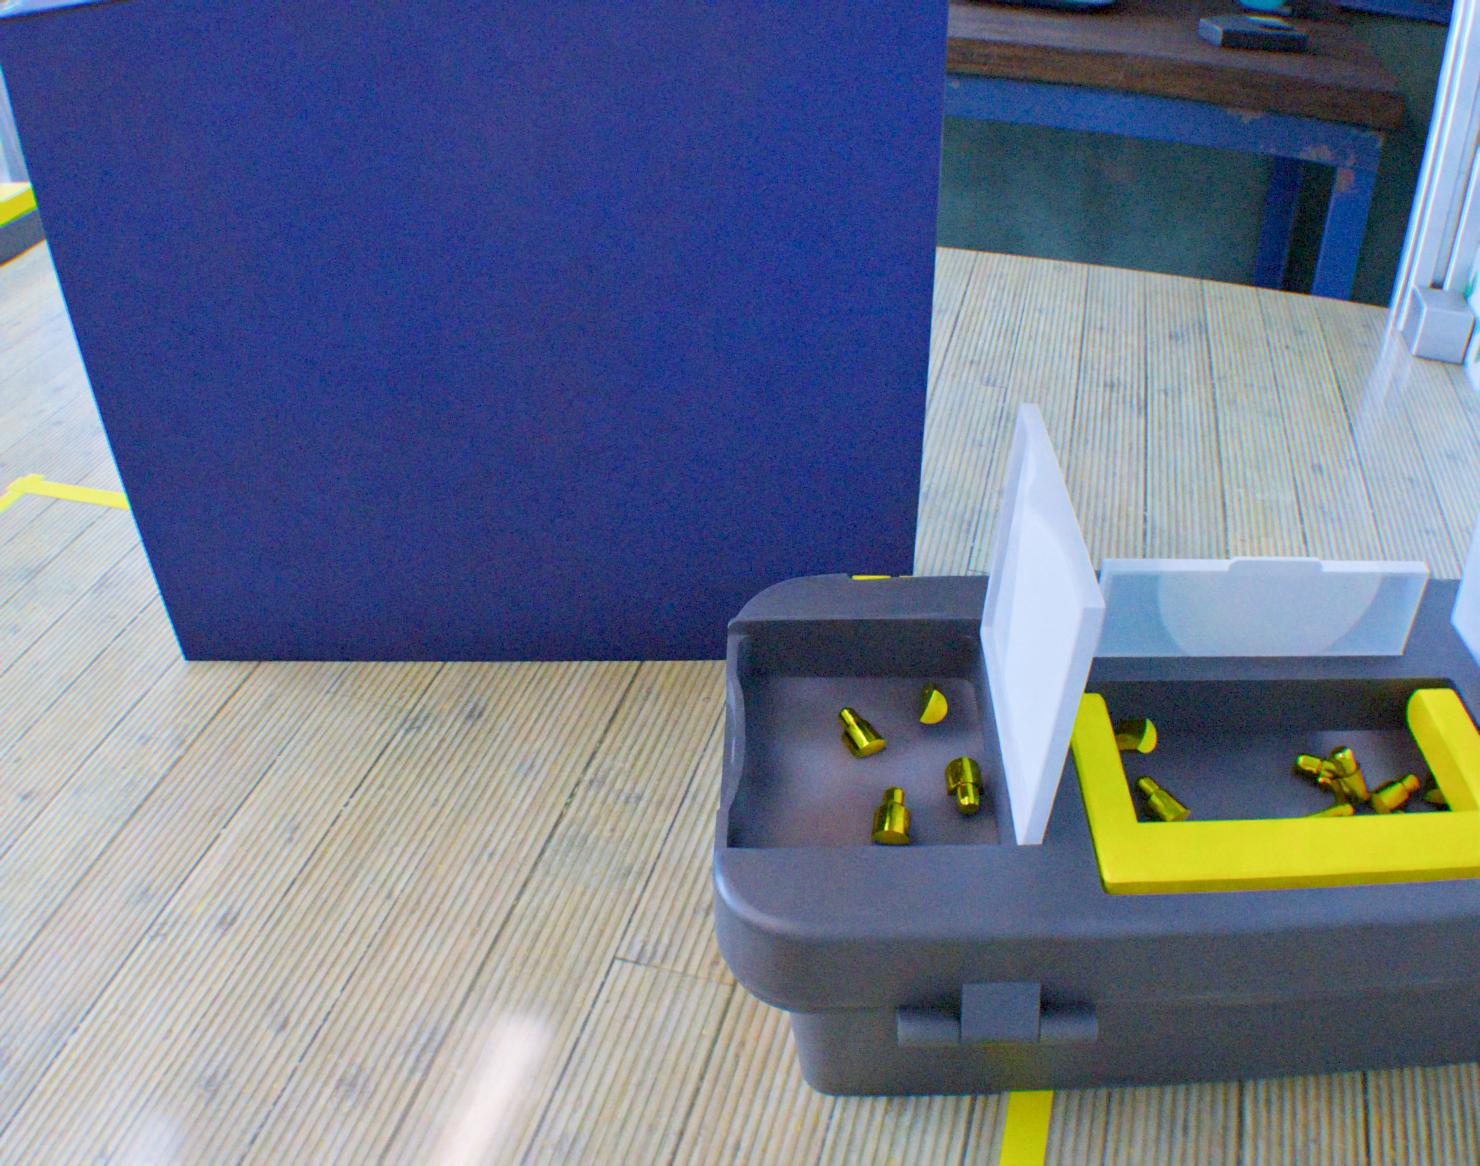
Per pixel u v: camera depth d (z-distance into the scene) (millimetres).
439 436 445
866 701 360
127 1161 325
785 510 463
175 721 484
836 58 361
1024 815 293
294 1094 347
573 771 459
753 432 443
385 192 388
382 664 512
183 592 491
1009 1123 337
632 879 417
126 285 407
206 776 458
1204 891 276
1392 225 1352
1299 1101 334
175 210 390
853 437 443
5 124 999
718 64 362
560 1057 360
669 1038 365
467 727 480
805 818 323
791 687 365
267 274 405
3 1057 351
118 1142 330
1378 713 334
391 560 480
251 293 410
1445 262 733
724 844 296
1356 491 604
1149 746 323
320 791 452
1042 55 960
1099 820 289
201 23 351
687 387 432
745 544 473
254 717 486
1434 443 644
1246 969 270
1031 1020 274
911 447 446
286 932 398
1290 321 773
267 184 385
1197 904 266
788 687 365
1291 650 335
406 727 480
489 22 354
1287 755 331
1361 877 273
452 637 504
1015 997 274
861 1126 339
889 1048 322
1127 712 336
